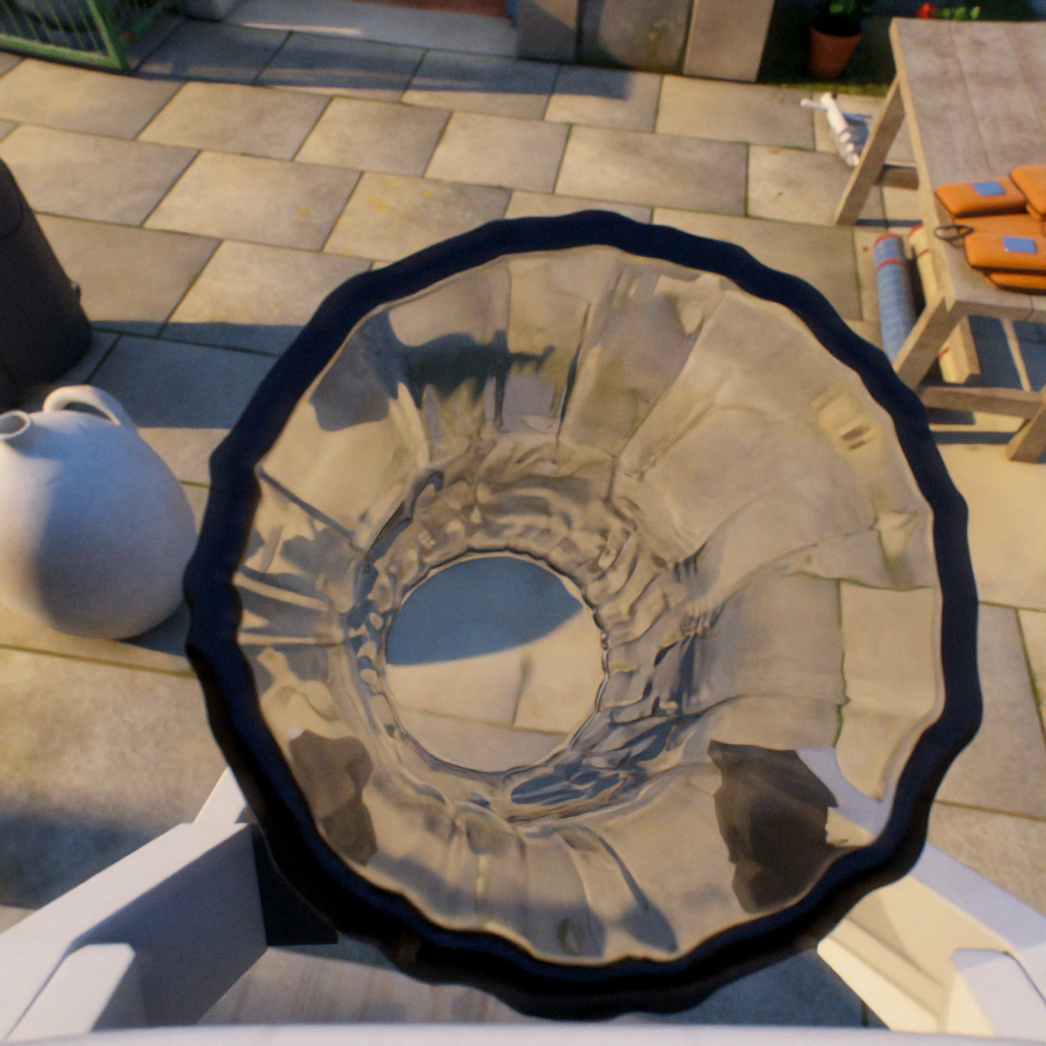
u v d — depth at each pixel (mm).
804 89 2784
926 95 1768
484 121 2556
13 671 1380
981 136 1671
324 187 2300
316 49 2804
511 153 2449
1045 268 1329
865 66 2875
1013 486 1714
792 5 3135
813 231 2257
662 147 2500
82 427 1210
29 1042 58
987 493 1700
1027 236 1413
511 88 2691
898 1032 58
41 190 2231
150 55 2721
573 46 2762
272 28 2885
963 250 1427
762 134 2568
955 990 71
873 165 2134
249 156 2389
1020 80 1814
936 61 1866
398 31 2913
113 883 80
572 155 2455
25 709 1341
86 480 1168
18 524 1135
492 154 2441
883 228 2276
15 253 1577
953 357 1760
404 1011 432
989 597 1544
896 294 1971
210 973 88
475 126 2535
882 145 2091
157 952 81
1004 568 1586
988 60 1871
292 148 2416
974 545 1617
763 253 2188
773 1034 58
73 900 78
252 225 2177
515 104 2628
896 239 2108
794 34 3014
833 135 2538
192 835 87
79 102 2517
